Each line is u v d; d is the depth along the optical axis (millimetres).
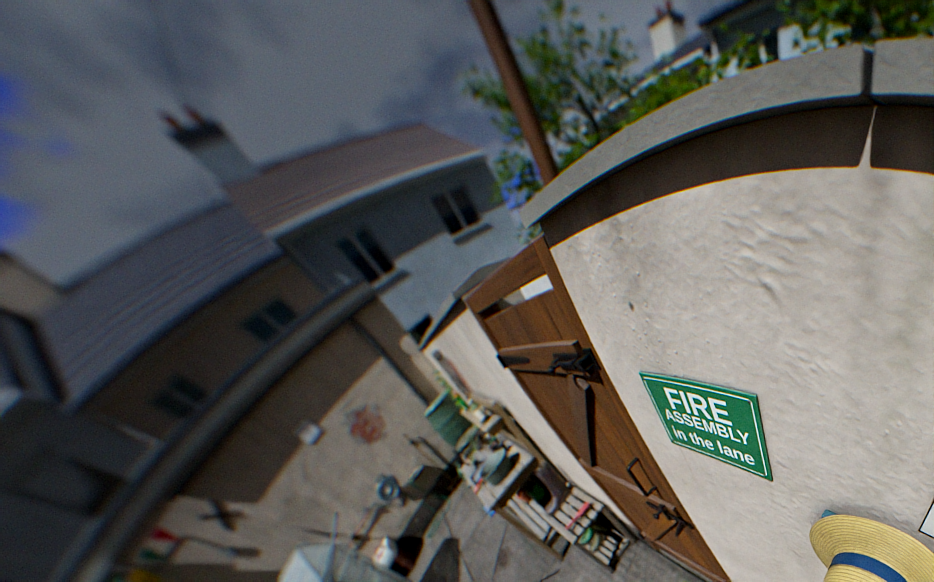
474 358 760
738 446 539
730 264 233
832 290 230
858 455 426
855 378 316
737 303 280
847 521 532
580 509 1697
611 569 2077
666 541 1757
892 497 467
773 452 517
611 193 145
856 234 169
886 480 442
